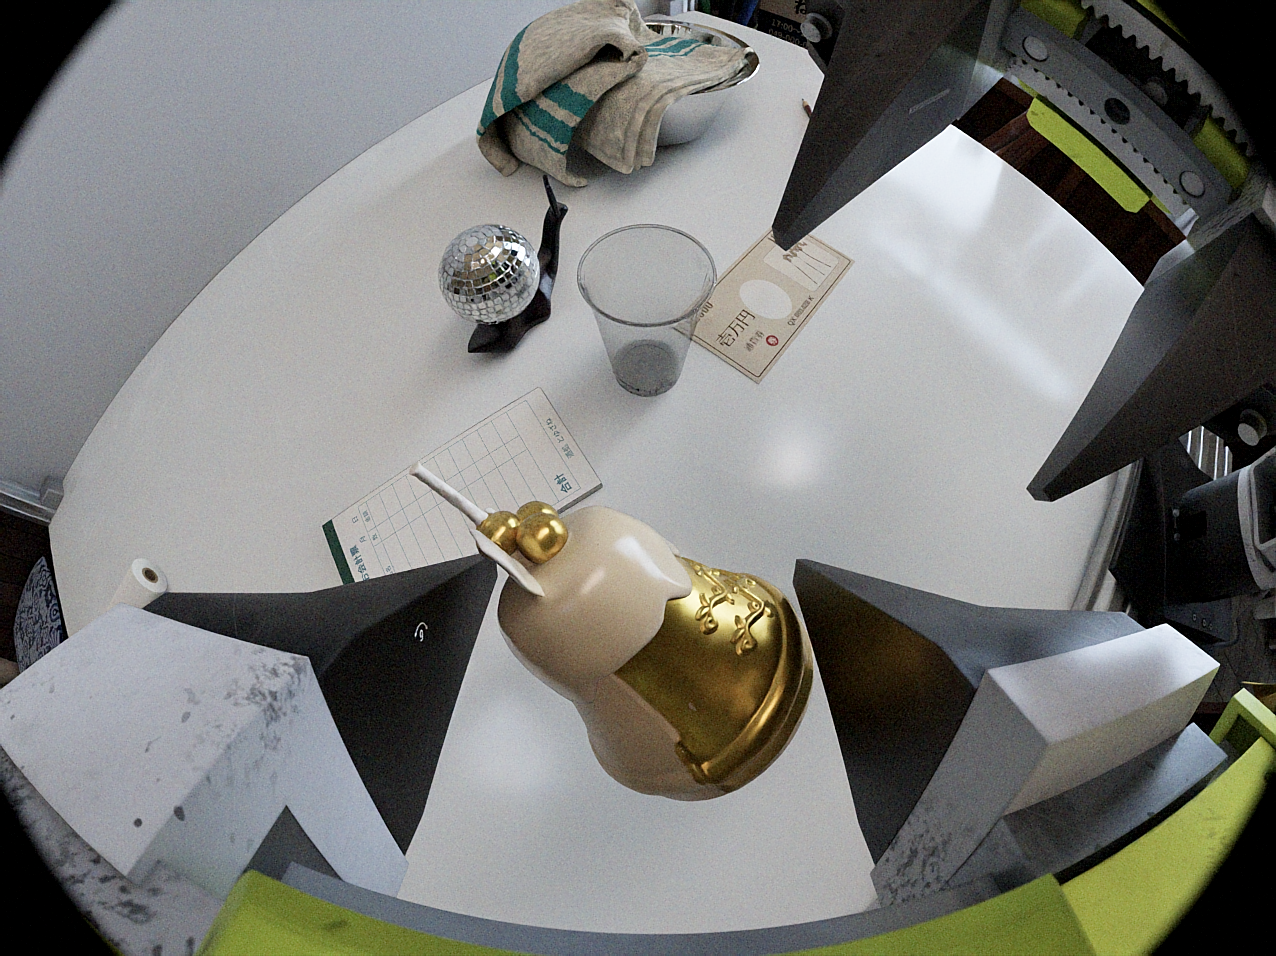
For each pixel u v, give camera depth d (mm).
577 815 230
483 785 236
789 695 78
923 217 366
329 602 55
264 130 313
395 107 410
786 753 238
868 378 310
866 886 205
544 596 72
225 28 196
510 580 86
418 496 283
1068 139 62
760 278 338
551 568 77
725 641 81
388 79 375
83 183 181
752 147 395
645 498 288
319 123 356
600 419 305
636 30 356
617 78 280
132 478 306
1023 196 389
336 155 403
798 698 81
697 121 364
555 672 74
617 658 73
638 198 371
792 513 282
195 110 236
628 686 76
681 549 278
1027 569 263
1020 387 307
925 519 278
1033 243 362
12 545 518
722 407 305
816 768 234
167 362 347
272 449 308
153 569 266
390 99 397
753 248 348
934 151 406
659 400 308
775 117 416
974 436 295
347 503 292
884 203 370
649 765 78
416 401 314
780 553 275
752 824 225
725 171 382
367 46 324
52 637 528
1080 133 58
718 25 512
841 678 69
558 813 231
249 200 356
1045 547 267
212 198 318
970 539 272
